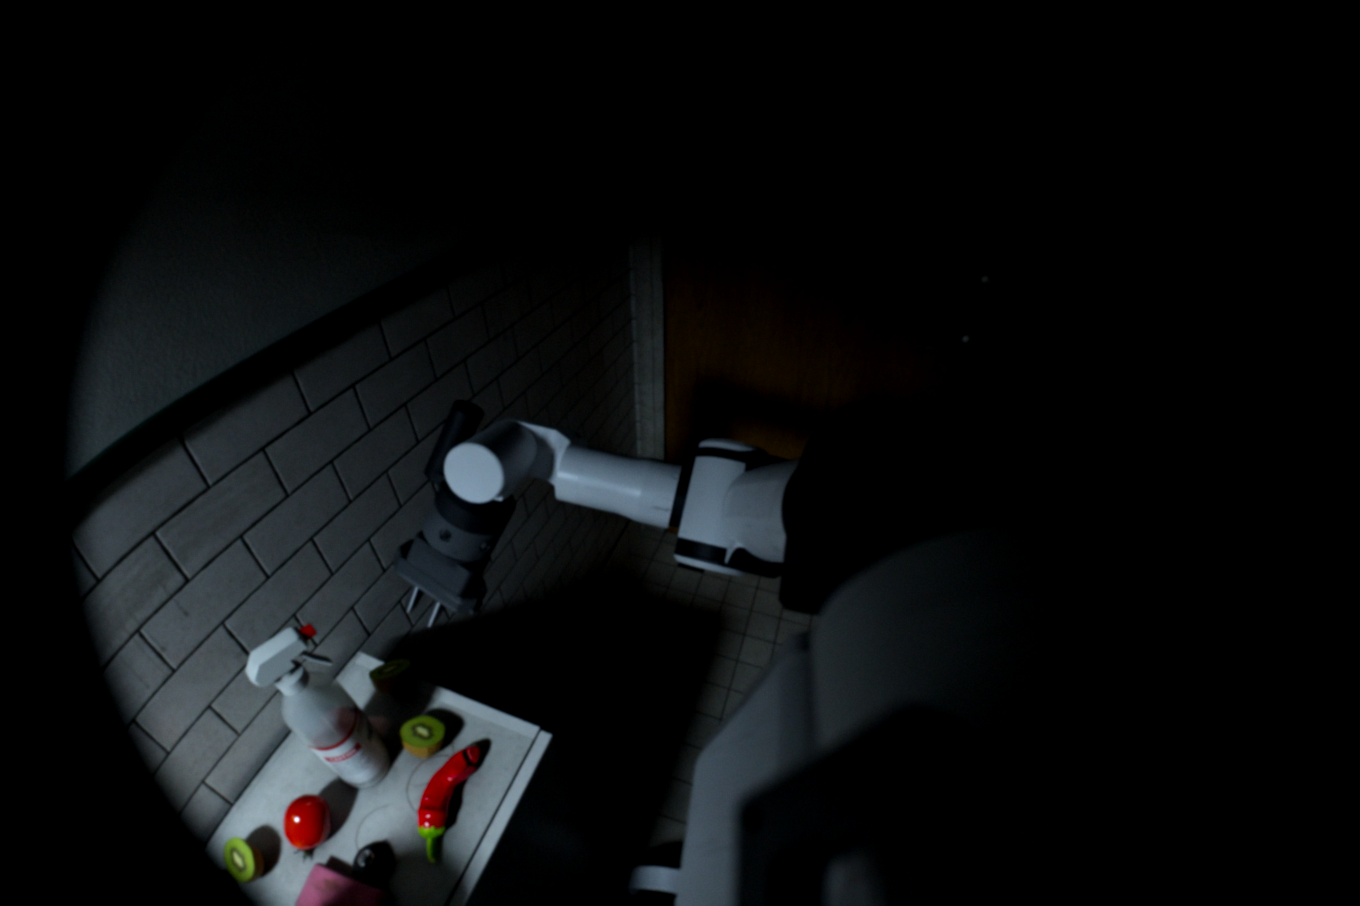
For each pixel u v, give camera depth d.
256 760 0.626
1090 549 0.076
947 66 1.006
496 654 1.223
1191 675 0.059
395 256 0.720
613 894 1.175
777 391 1.594
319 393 0.647
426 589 0.631
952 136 1.080
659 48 1.154
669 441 1.845
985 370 1.353
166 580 0.491
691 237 1.408
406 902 0.519
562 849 0.828
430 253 0.783
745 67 1.133
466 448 0.529
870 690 0.077
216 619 0.555
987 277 1.215
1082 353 1.236
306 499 0.657
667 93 1.216
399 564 0.629
